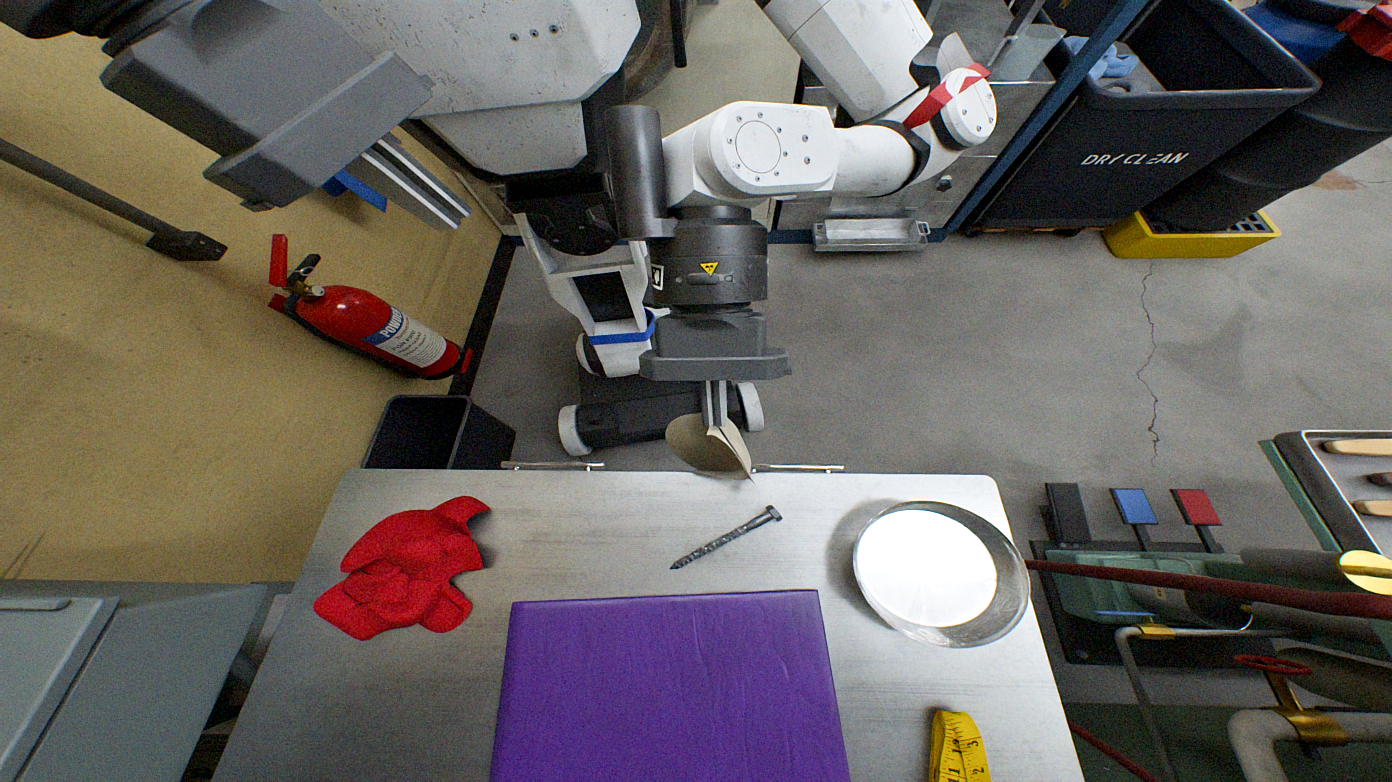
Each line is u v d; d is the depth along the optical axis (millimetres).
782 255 1750
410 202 246
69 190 550
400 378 1184
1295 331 1506
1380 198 1793
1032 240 1745
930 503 411
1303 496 450
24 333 547
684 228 281
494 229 1667
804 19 348
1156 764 786
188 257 687
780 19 357
